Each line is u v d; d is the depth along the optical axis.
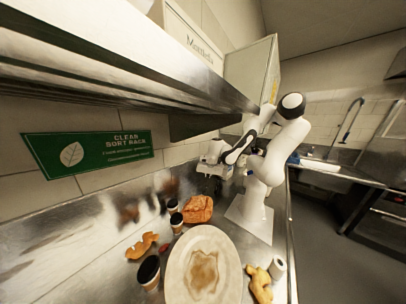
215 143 0.590
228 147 0.599
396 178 1.013
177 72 0.078
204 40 0.245
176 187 0.656
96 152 0.338
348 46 1.398
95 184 0.358
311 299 0.858
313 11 1.041
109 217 0.400
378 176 1.183
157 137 0.496
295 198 2.081
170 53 0.070
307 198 2.075
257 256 0.433
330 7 0.999
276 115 0.500
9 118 0.222
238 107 0.187
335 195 1.785
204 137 0.797
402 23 1.106
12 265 0.257
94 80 0.091
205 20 0.553
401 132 1.269
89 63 0.083
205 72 0.100
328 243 1.289
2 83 0.117
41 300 0.302
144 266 0.313
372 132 1.435
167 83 0.088
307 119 1.814
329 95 1.598
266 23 1.190
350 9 1.006
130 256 0.394
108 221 0.400
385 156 1.172
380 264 1.112
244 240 0.490
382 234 1.153
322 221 1.594
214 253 0.401
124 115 0.376
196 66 0.090
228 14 0.683
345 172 1.482
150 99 0.182
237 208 0.666
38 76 0.100
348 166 1.567
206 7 0.539
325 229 1.469
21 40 0.062
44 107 0.250
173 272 0.336
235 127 0.835
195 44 0.229
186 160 0.697
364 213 1.212
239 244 0.473
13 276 0.262
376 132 1.397
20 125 0.233
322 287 0.926
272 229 0.543
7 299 0.263
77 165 0.312
